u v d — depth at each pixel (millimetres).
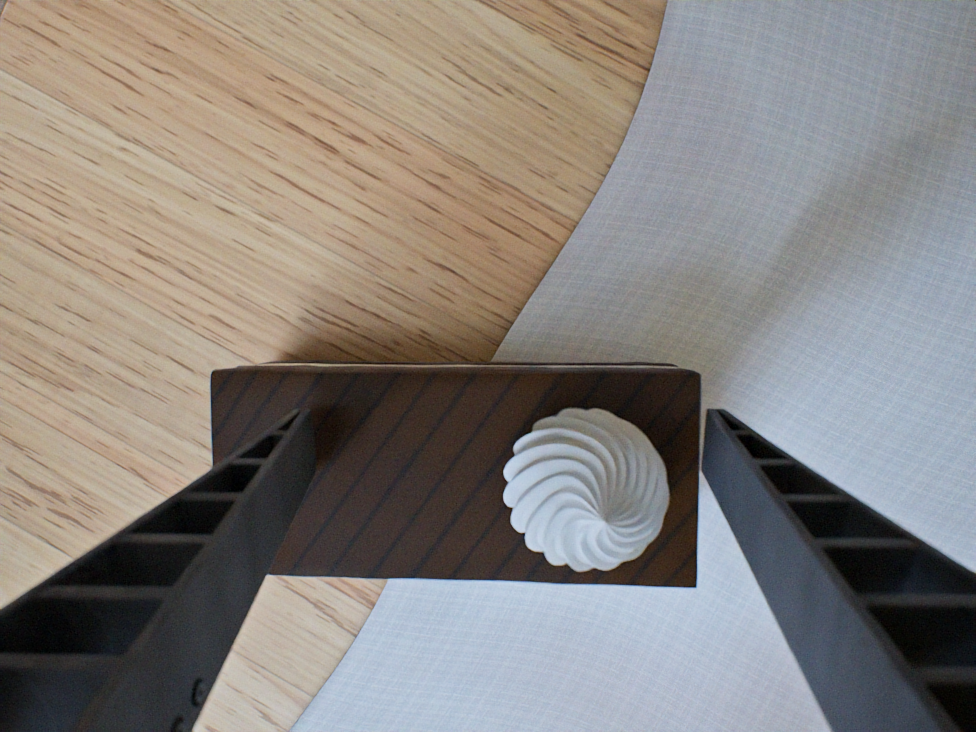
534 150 209
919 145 200
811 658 109
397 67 211
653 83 204
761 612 211
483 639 219
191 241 219
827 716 104
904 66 199
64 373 225
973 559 206
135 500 226
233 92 215
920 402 205
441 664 220
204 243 219
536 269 212
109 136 219
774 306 206
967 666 100
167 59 216
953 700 85
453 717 222
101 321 223
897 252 202
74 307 224
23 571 231
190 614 105
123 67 218
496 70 209
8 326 226
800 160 203
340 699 223
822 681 105
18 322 226
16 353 226
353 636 223
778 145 203
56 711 91
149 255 221
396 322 216
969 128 199
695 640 214
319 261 217
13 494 229
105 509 227
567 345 211
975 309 202
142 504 226
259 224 217
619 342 210
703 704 215
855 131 201
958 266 201
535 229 211
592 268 208
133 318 222
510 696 220
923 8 197
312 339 218
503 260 212
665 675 215
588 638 217
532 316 210
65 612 104
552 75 208
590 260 208
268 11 213
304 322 218
